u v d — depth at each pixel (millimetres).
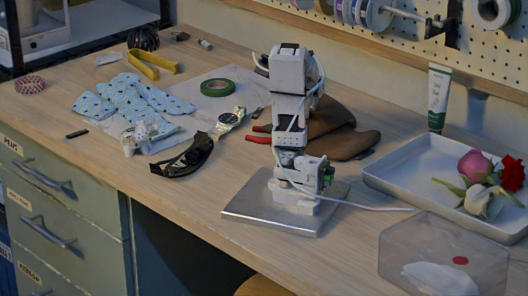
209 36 2333
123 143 1787
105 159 1801
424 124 1904
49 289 2155
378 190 1679
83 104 1974
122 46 2287
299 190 1612
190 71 2151
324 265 1491
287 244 1543
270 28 2199
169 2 2408
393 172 1731
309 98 1746
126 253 1876
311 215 1591
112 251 1898
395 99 1993
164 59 2154
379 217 1608
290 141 1611
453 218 1577
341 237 1558
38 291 2217
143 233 1874
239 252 1549
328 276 1465
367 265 1489
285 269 1483
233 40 2308
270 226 1580
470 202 1579
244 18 2253
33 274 2205
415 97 1952
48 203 2033
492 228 1525
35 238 2136
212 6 2323
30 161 2005
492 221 1584
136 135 1784
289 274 1474
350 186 1699
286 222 1574
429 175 1720
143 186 1711
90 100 1985
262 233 1572
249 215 1595
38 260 2162
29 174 1958
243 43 2285
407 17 1774
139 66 2150
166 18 2415
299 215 1592
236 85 2076
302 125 1601
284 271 1481
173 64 2125
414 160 1768
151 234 1890
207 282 2051
